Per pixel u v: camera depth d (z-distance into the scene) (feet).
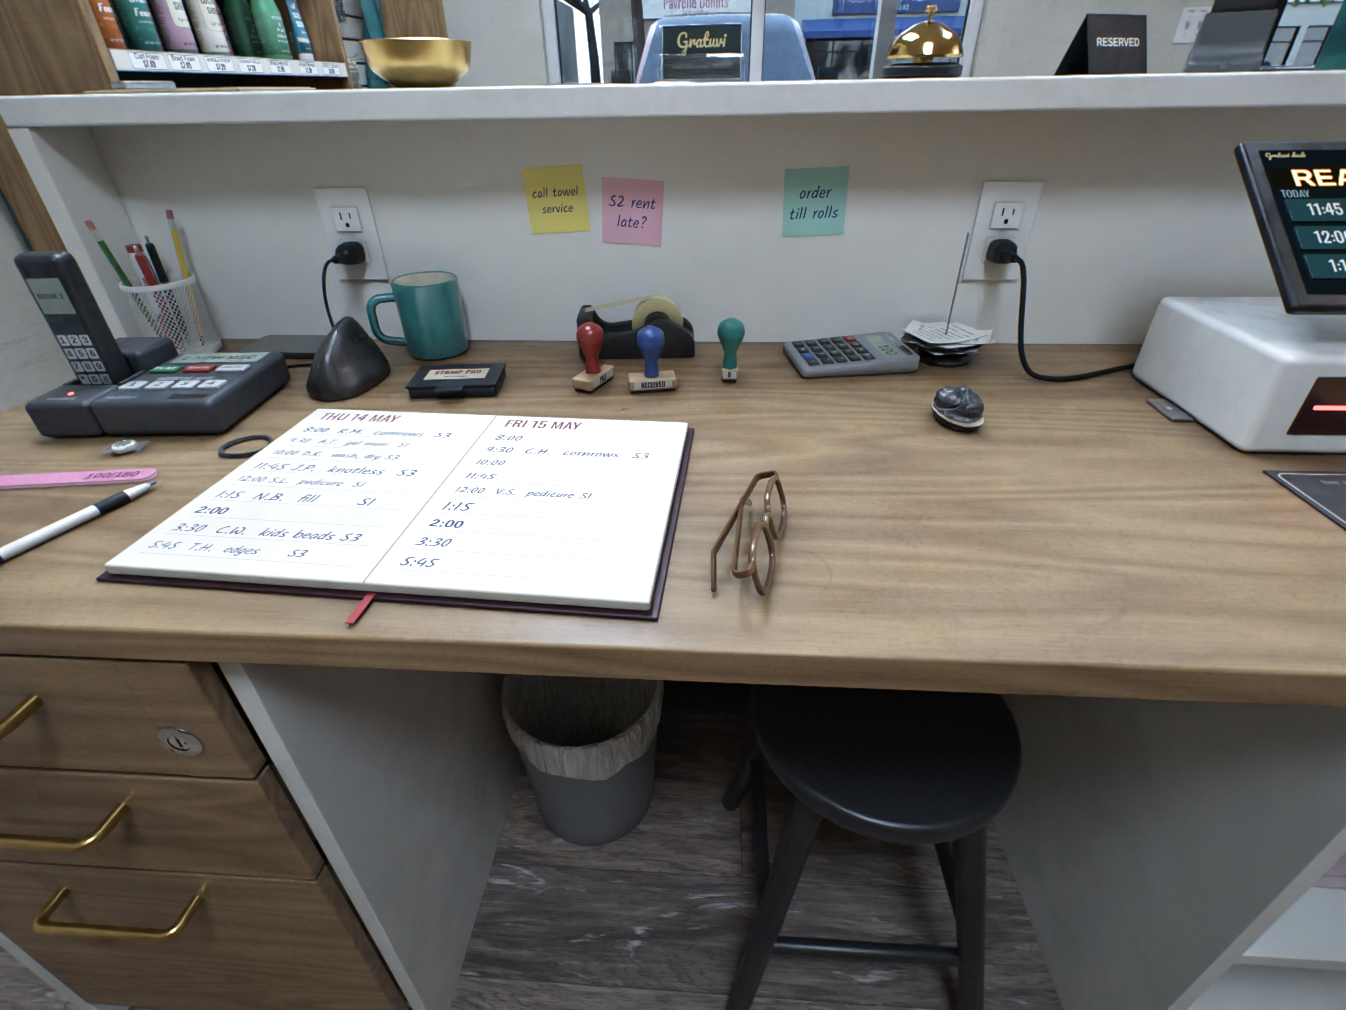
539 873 3.333
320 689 1.846
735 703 4.119
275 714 1.656
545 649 1.339
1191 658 1.273
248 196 2.705
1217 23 2.326
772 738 2.281
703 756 3.900
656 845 3.446
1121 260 2.617
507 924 3.131
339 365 2.386
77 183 2.554
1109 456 1.960
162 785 1.727
